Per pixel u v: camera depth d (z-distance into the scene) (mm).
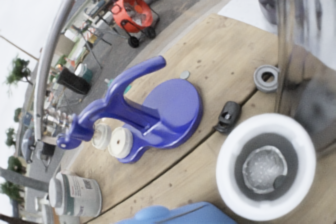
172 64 220
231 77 154
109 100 130
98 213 190
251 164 111
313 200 61
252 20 364
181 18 1774
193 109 155
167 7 2244
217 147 136
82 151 297
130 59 2083
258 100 127
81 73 2729
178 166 152
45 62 77
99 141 158
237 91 144
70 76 2287
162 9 2325
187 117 156
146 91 231
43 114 112
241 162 100
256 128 56
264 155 106
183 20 1723
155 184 159
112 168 212
